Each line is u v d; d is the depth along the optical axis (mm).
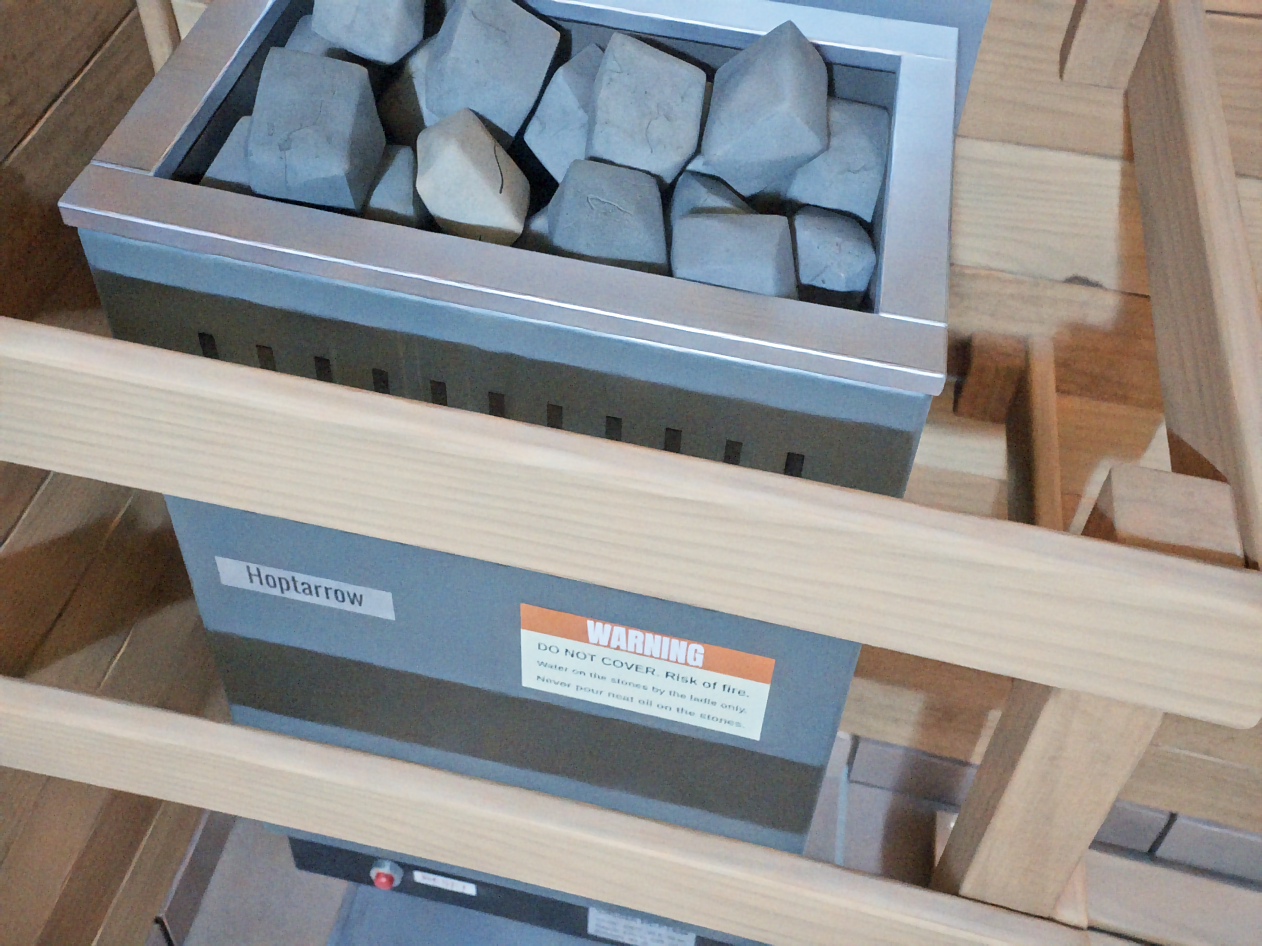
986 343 878
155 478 506
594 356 567
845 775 1298
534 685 756
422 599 722
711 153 632
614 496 455
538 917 993
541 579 686
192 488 505
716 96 646
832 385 549
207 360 475
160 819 1077
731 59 659
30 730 673
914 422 553
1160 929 1181
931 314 553
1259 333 509
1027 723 538
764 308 552
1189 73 628
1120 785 536
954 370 916
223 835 1213
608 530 468
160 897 1106
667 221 650
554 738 792
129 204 576
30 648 837
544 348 571
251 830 1233
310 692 817
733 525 451
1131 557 434
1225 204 561
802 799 775
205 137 636
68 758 686
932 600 455
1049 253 835
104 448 500
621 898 663
